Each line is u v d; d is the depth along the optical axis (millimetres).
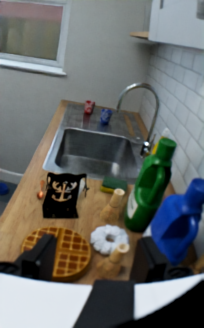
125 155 1181
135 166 947
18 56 2019
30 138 1948
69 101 1781
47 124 1885
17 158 2023
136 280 67
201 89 712
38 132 1919
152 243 78
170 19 347
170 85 1072
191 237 302
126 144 1211
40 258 75
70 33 1693
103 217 606
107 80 1698
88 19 1639
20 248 456
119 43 1620
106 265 395
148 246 75
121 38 1609
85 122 1410
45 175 836
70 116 1485
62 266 402
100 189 757
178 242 352
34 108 1883
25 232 545
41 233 509
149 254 68
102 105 1745
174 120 936
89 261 421
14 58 2014
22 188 744
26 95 1876
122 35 1602
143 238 87
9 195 1888
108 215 620
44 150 1024
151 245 76
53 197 712
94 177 837
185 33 276
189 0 261
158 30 420
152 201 514
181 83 928
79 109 1637
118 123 1442
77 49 1705
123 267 415
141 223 532
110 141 1254
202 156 601
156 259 60
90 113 1557
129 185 791
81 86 1755
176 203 383
